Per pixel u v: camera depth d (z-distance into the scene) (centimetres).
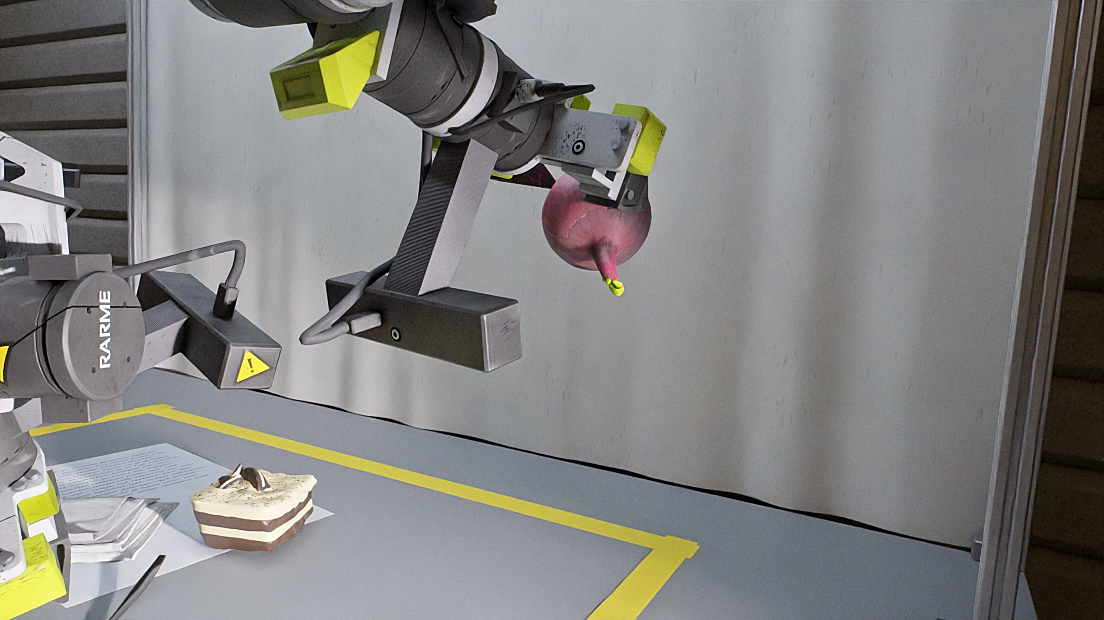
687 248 74.5
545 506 68.1
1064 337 68.8
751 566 58.1
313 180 98.6
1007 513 44.0
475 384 88.7
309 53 31.0
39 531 35.4
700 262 74.0
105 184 138.4
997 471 43.7
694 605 51.3
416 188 89.7
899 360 66.0
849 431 69.2
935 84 63.0
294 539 57.9
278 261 102.8
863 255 67.4
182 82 110.0
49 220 33.9
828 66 66.9
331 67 28.3
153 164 114.4
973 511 64.1
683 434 76.1
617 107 37.1
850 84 66.5
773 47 69.8
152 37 112.4
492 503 68.0
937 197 63.5
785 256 70.2
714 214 73.1
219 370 36.2
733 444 74.6
